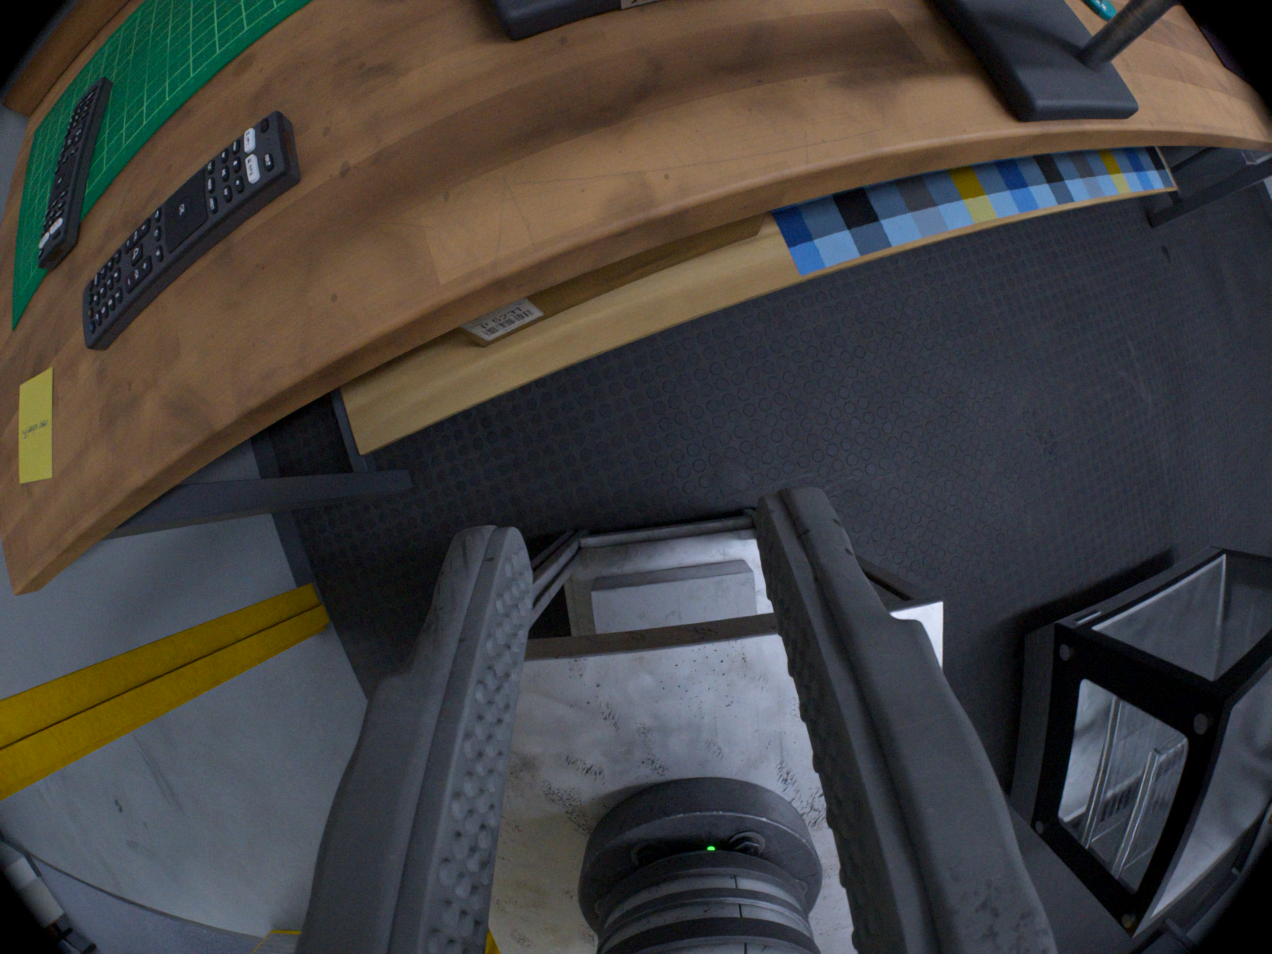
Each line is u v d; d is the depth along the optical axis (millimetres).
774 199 233
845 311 1083
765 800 338
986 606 1087
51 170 234
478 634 72
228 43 219
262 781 1212
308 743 1193
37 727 345
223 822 1237
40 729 350
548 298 820
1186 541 1037
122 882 1346
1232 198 944
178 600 728
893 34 202
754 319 1095
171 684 643
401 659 1164
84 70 231
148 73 224
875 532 1097
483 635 72
